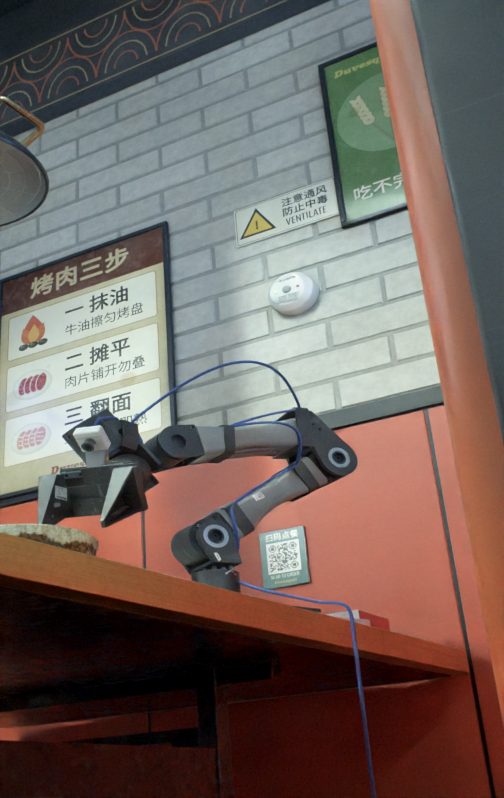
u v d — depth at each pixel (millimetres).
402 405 1912
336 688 1686
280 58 2431
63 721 1941
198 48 2589
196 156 2447
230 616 1089
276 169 2301
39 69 2889
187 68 2581
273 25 2492
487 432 278
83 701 1486
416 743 1667
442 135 272
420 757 1655
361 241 2108
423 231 317
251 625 1118
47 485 1347
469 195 260
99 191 2571
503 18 277
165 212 2427
